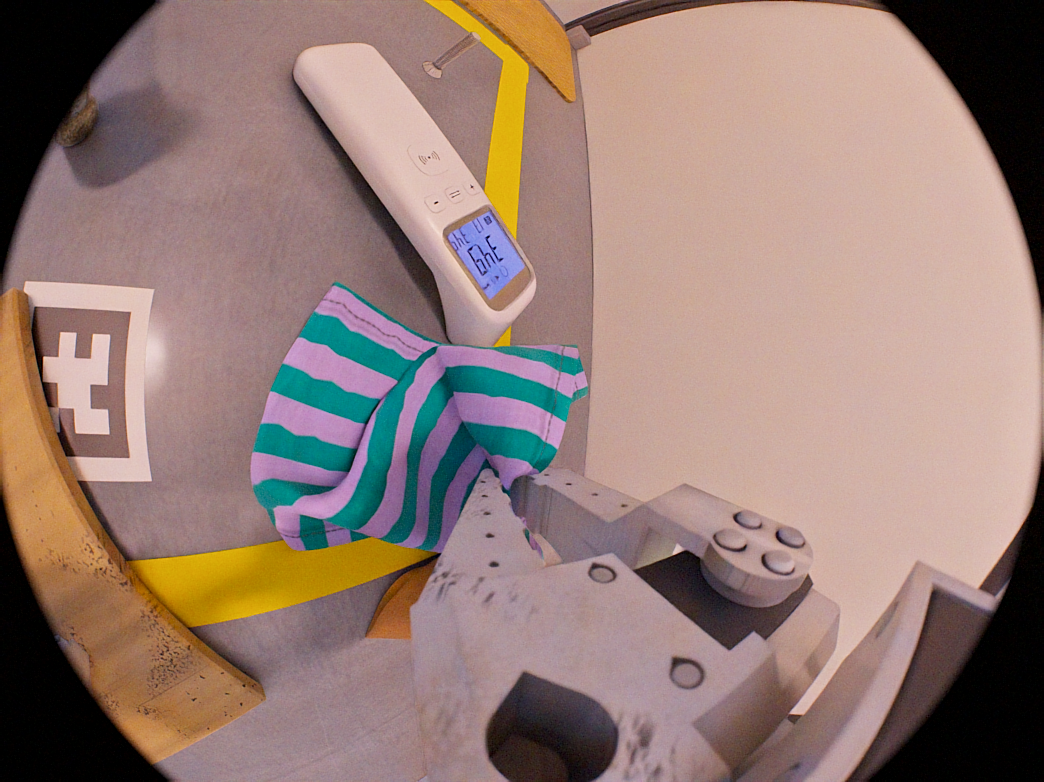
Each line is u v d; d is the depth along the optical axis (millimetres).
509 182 161
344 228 90
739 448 180
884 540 88
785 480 155
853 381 123
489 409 100
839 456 128
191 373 53
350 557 96
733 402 185
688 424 206
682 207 201
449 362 113
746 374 178
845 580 104
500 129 149
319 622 80
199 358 55
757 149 149
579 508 72
